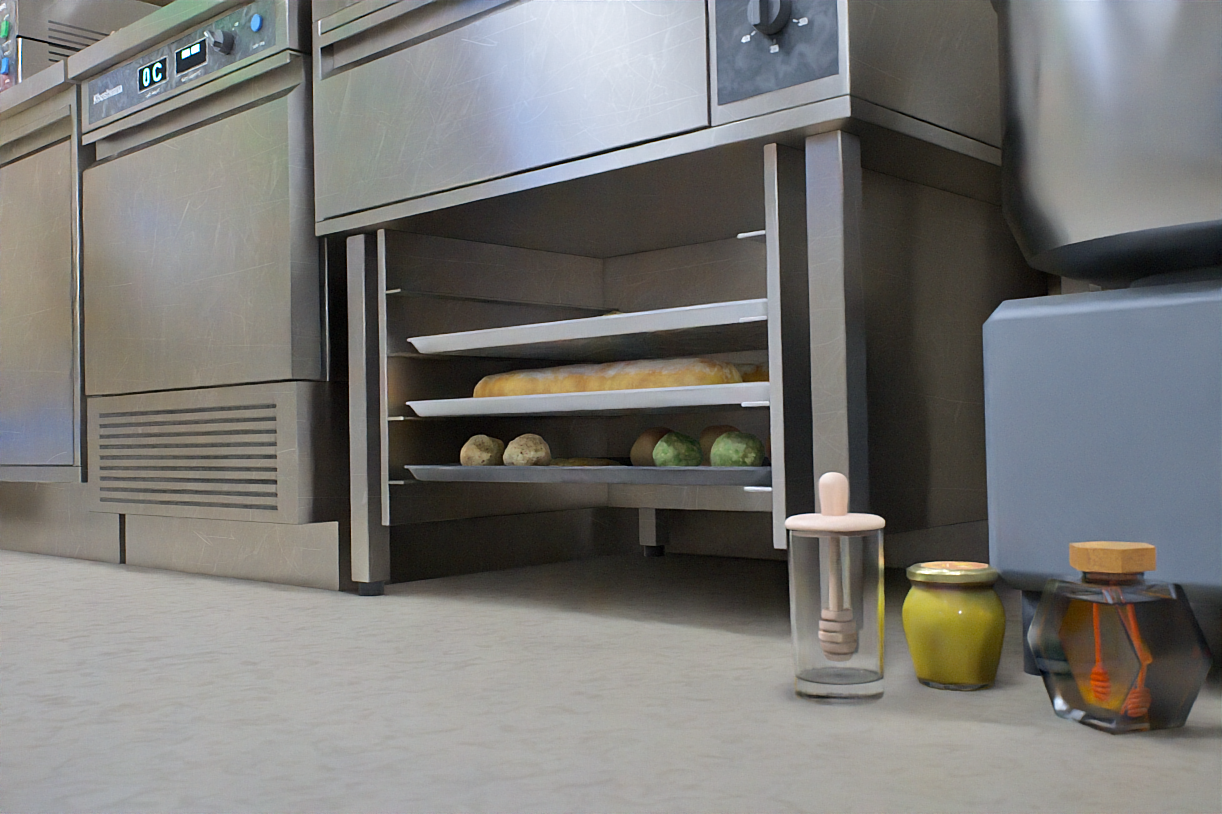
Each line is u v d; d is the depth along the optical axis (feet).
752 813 2.210
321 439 5.535
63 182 7.115
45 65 8.160
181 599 5.422
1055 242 3.276
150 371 6.365
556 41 4.399
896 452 4.352
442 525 6.047
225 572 6.272
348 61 5.419
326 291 5.589
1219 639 3.891
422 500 5.385
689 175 4.333
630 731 2.834
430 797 2.351
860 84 3.611
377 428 5.410
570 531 6.716
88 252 6.882
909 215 4.484
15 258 7.591
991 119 4.261
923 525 4.478
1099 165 3.039
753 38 3.799
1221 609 4.510
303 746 2.765
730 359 5.740
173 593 5.646
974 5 4.192
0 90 8.229
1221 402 2.968
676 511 6.994
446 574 6.055
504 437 5.762
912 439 4.441
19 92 7.394
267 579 5.996
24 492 8.042
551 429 5.996
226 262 5.842
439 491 5.458
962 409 4.742
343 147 5.312
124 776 2.555
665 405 4.282
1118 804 2.226
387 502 5.250
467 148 4.737
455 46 4.791
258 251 5.645
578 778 2.457
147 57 6.403
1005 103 3.460
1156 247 3.083
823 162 3.736
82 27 8.355
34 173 7.399
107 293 6.715
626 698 3.187
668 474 4.224
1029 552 3.295
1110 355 3.151
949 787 2.347
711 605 4.861
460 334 5.012
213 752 2.733
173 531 6.654
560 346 5.027
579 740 2.761
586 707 3.092
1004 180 3.506
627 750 2.665
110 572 6.646
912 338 4.468
